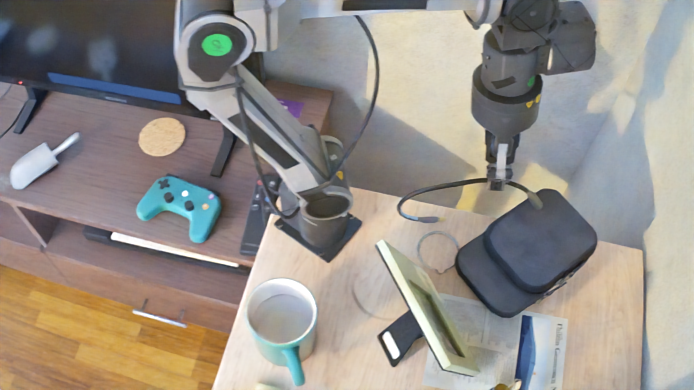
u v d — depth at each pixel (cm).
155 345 148.1
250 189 112.0
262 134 59.7
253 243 104.3
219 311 132.1
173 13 90.4
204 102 54.3
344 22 112.5
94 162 114.5
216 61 48.0
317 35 117.0
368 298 77.8
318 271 79.7
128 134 118.3
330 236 78.8
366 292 78.2
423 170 146.4
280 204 84.9
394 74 121.2
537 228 76.7
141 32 95.7
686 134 75.4
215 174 112.7
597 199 112.0
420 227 83.5
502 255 75.7
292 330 74.5
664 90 86.0
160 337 149.3
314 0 46.8
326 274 79.5
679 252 71.1
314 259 80.6
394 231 83.1
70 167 113.8
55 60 107.3
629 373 72.5
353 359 73.5
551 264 74.3
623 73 104.8
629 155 98.1
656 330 72.7
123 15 93.0
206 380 144.0
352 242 82.0
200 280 128.4
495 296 74.1
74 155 115.3
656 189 83.2
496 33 54.8
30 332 148.0
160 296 134.3
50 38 101.9
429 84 121.2
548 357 73.8
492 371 72.8
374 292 78.3
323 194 67.9
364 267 80.1
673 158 78.7
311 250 80.8
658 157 84.6
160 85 106.9
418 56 115.4
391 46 114.9
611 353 74.0
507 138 62.9
